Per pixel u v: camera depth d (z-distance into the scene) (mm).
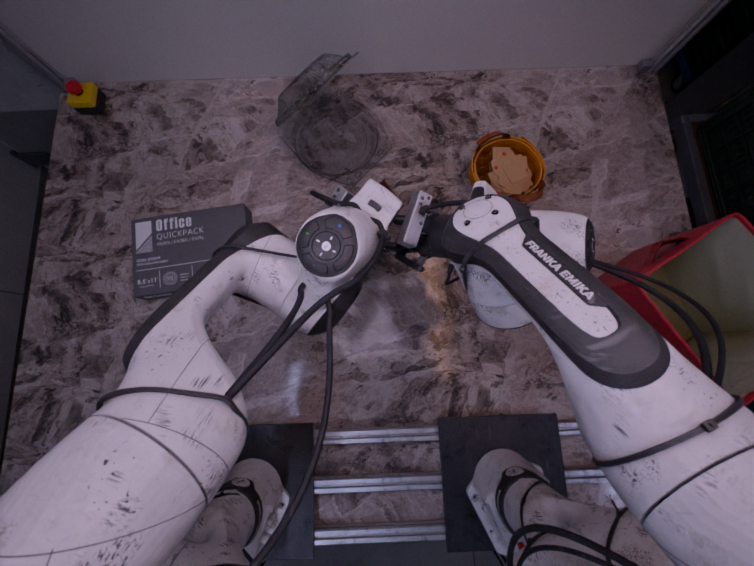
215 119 1030
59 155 1007
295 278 423
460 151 1009
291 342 903
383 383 883
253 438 824
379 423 865
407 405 873
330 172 996
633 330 245
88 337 906
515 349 899
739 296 757
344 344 902
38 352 899
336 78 1057
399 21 893
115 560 189
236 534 563
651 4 872
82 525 184
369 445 855
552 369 890
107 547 187
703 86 1775
